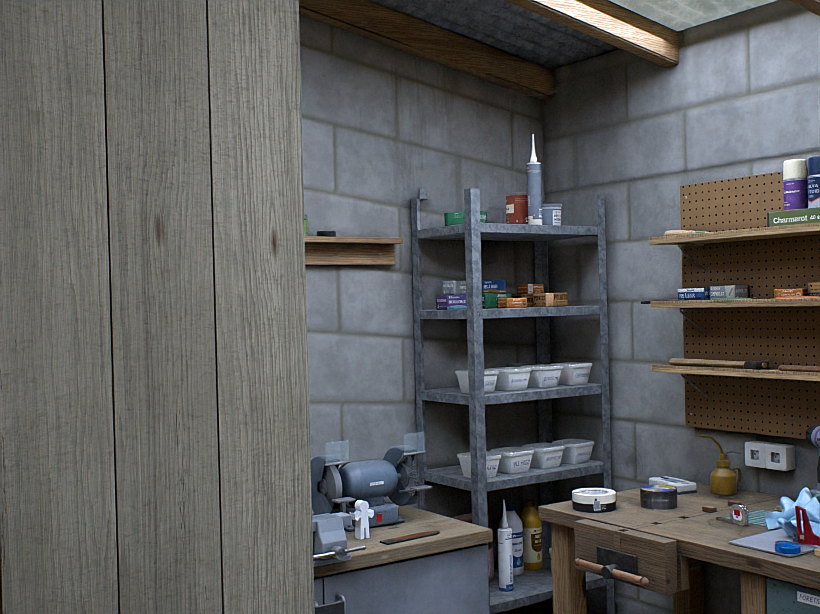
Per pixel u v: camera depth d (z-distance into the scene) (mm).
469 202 3163
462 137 3581
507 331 3692
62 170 1147
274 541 1296
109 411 1176
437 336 3513
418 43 3391
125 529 1185
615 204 3493
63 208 1148
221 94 1260
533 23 3361
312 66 3235
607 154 3520
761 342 2956
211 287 1250
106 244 1175
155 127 1211
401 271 3432
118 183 1185
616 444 3518
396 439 3407
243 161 1276
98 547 1167
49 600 1135
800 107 2878
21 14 1123
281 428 1304
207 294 1247
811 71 2846
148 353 1203
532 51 3589
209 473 1246
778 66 2935
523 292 3590
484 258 3633
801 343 2844
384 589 2771
